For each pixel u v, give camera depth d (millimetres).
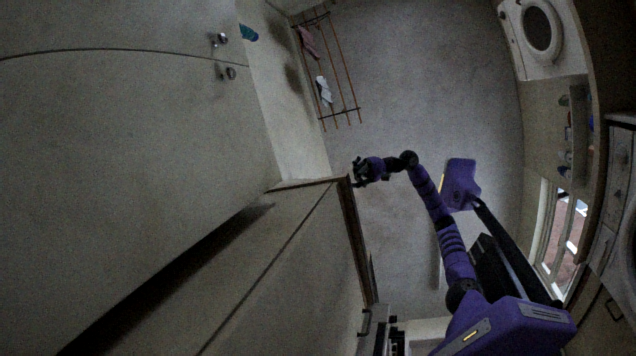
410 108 1814
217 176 380
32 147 91
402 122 1882
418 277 2330
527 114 1275
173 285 289
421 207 2069
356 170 736
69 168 140
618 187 187
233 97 452
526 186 1503
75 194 145
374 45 1725
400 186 2082
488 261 584
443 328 2199
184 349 157
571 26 240
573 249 805
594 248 301
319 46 1892
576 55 287
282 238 379
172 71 297
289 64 1724
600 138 255
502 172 1642
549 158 1059
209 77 384
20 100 67
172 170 290
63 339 74
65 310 94
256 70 1222
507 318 199
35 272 75
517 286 393
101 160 183
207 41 379
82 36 131
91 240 155
